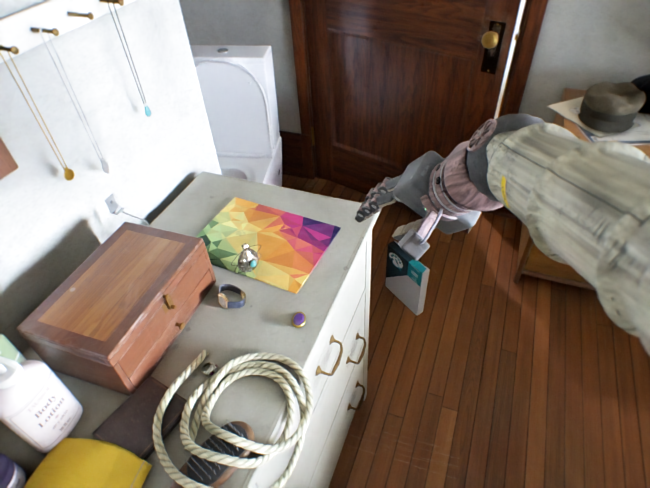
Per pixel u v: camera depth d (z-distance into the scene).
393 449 1.494
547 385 1.640
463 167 0.440
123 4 0.794
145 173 1.026
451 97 1.856
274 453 0.647
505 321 1.847
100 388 0.738
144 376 0.734
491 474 1.429
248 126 1.959
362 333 1.280
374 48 1.927
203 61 1.821
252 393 0.722
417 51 1.824
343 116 2.248
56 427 0.654
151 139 1.021
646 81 1.586
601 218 0.219
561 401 1.594
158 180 1.073
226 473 0.620
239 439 0.622
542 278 1.922
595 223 0.222
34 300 0.828
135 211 1.023
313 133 2.408
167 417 0.683
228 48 1.868
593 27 1.669
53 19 0.732
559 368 1.687
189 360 0.770
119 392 0.728
